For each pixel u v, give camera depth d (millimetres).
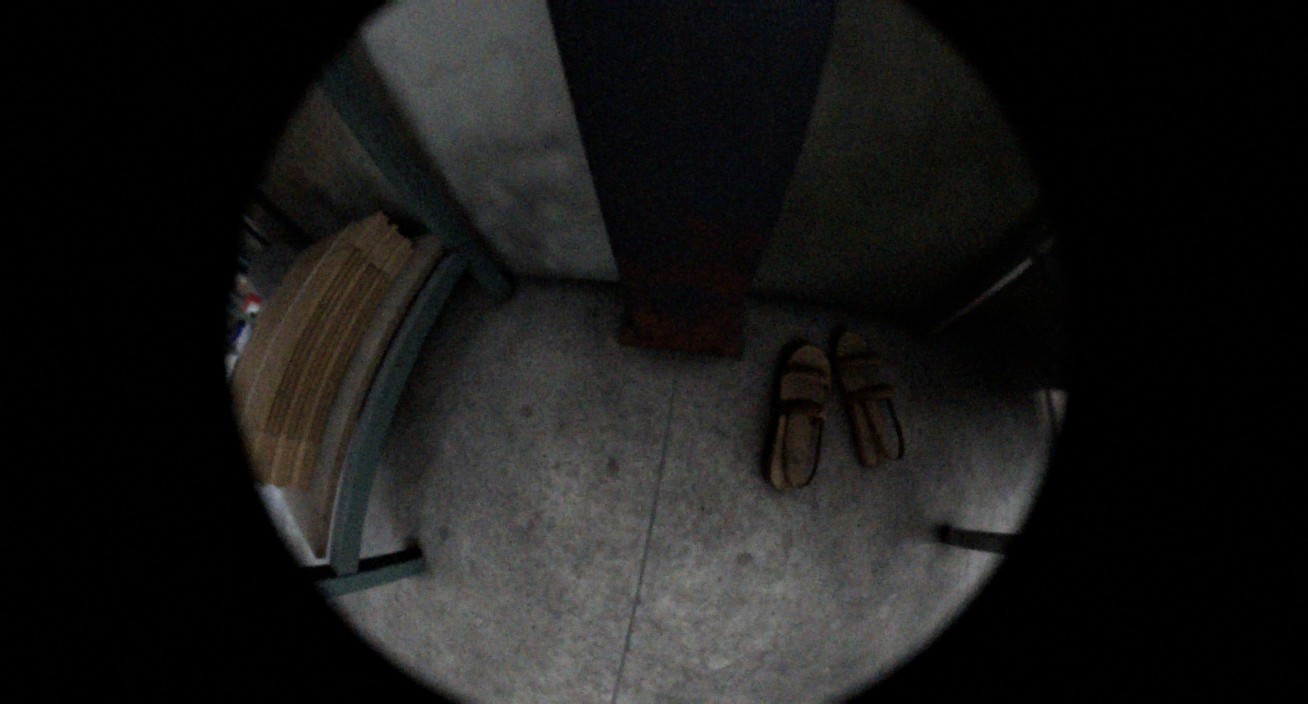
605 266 491
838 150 204
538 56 165
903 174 191
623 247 230
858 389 330
